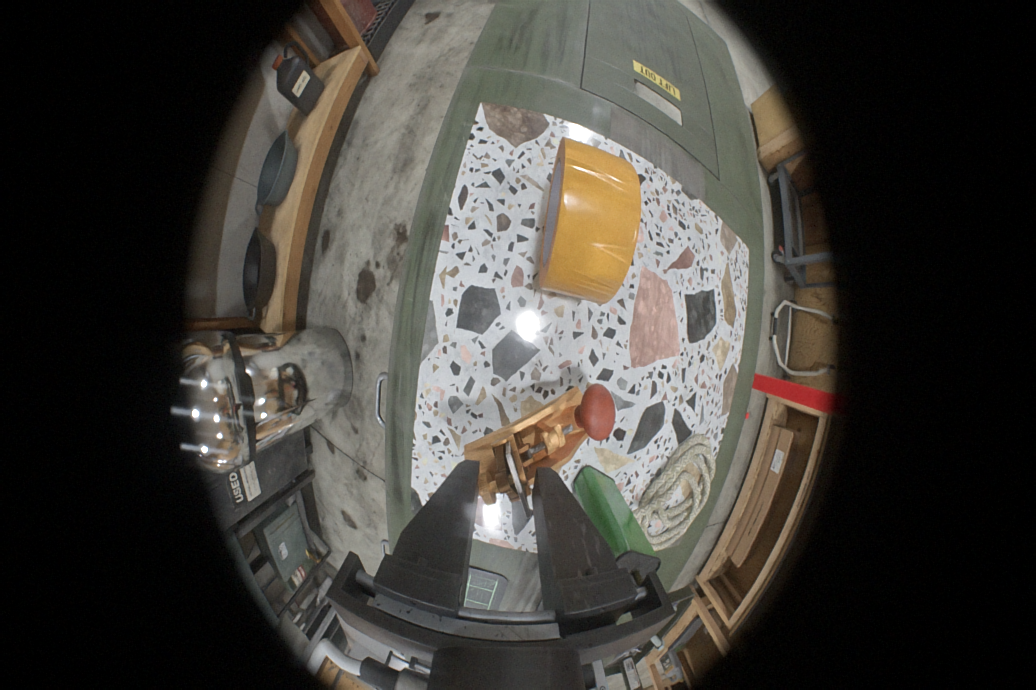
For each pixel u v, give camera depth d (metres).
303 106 0.480
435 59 0.717
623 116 0.211
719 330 0.222
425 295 0.235
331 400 0.674
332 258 0.793
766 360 0.738
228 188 0.329
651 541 0.231
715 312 0.221
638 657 0.312
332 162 0.764
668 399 0.230
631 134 0.213
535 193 0.223
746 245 0.211
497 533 0.248
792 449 0.495
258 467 0.442
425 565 0.056
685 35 0.182
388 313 0.796
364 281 0.793
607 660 0.277
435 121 0.743
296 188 0.562
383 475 0.843
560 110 0.216
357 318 0.803
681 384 0.229
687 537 0.245
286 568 0.512
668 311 0.224
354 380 0.820
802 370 0.571
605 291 0.147
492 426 0.239
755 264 0.212
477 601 0.259
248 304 0.508
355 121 0.747
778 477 0.510
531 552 0.250
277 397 0.389
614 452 0.236
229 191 0.340
